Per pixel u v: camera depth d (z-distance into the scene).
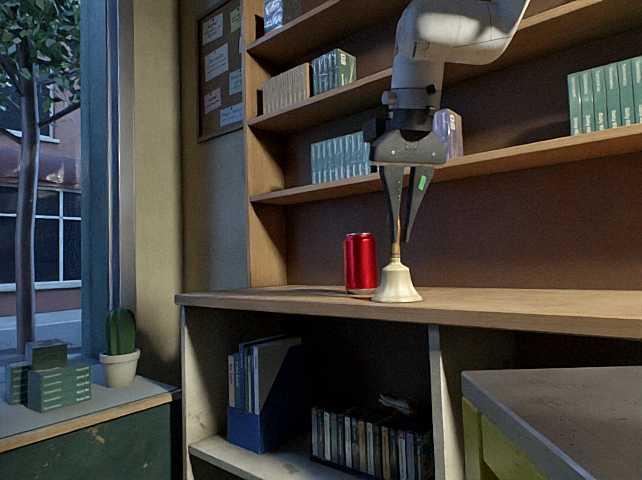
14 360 4.122
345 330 1.157
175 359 1.643
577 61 0.813
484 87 0.926
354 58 1.091
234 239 1.488
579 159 0.798
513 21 0.515
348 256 0.855
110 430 0.967
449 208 0.972
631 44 0.759
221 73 1.546
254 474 0.866
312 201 1.242
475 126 0.937
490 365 0.756
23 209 4.448
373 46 1.115
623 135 0.647
